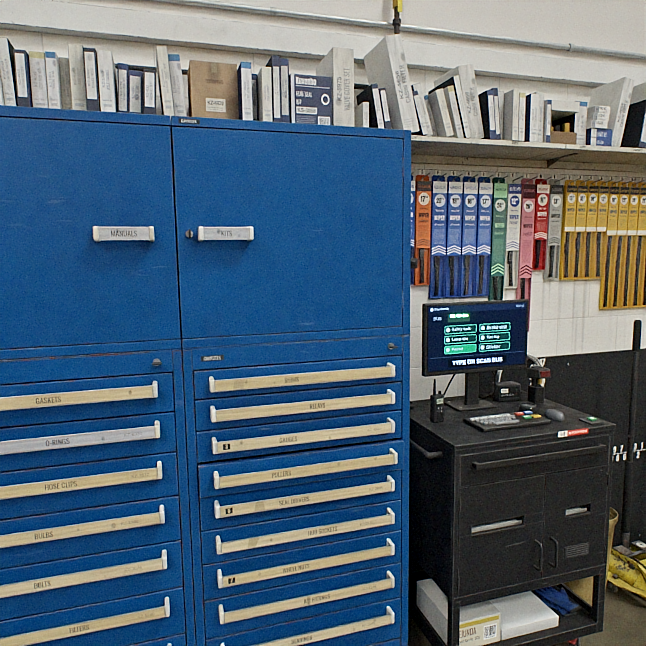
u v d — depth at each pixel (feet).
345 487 6.003
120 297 5.069
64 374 5.003
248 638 5.867
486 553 6.774
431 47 8.029
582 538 7.219
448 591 6.795
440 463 6.825
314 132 5.430
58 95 6.009
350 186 5.612
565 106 7.978
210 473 5.452
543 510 6.965
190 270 5.230
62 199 4.827
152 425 5.296
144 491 5.348
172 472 5.408
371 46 7.756
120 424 5.204
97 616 5.354
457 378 9.020
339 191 5.583
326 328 5.716
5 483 4.962
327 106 6.834
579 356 9.674
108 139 4.881
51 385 4.980
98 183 4.899
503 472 6.706
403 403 6.093
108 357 5.100
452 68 8.176
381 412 6.036
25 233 4.772
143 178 5.007
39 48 6.674
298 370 5.678
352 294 5.759
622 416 10.141
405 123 7.144
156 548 5.450
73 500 5.157
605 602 8.948
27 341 4.878
